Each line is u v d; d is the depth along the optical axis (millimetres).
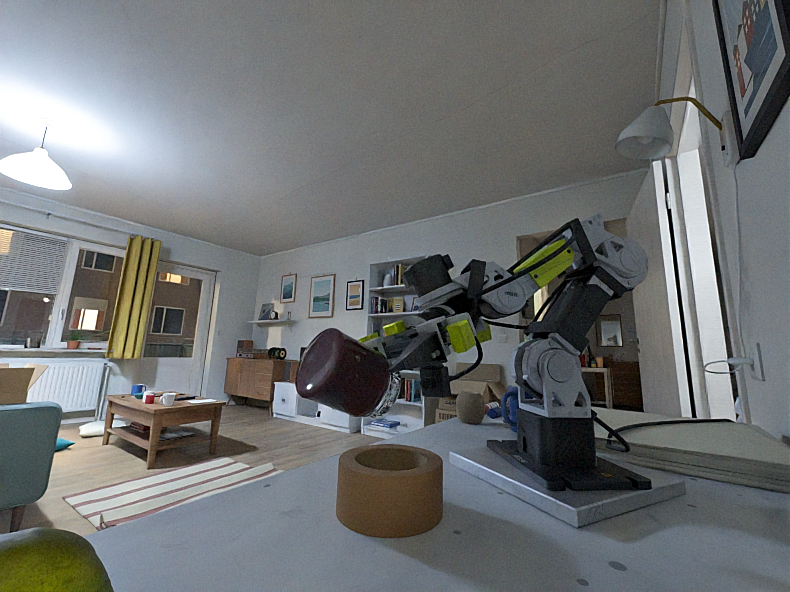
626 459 526
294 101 2215
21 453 1603
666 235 1877
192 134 2594
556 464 423
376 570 254
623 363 6409
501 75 1961
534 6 1572
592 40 1731
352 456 361
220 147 2751
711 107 966
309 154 2810
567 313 475
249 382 4877
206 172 3153
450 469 479
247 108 2294
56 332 3926
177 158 2933
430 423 3414
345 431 3783
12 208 3629
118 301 4240
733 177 785
